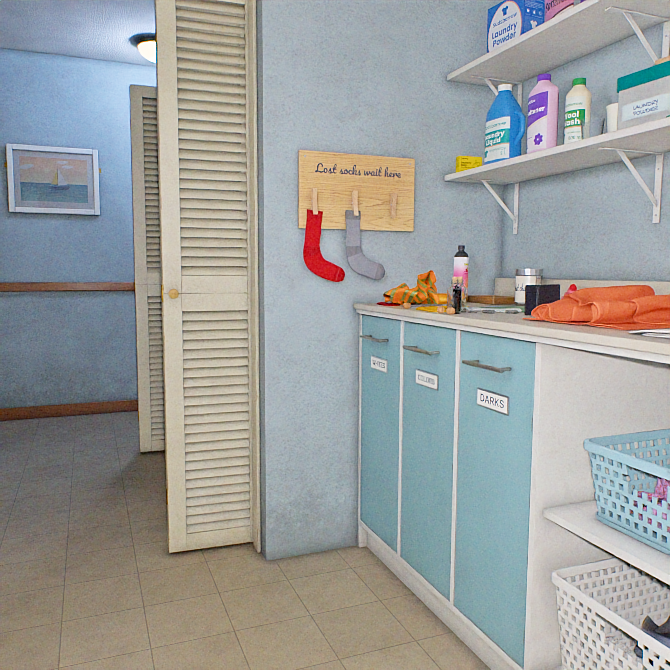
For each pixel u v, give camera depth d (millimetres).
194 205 2169
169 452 2220
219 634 1774
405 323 1934
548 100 1927
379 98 2212
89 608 1907
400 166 2250
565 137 1858
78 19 3567
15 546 2330
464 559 1669
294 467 2229
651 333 1133
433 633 1784
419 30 2243
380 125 2223
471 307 1915
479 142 2380
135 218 3365
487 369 1479
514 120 2125
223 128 2176
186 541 2272
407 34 2227
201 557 2248
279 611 1895
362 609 1909
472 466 1618
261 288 2161
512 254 2402
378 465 2153
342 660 1659
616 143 1635
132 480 3064
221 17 2141
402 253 2305
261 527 2274
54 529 2483
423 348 1835
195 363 2227
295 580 2085
